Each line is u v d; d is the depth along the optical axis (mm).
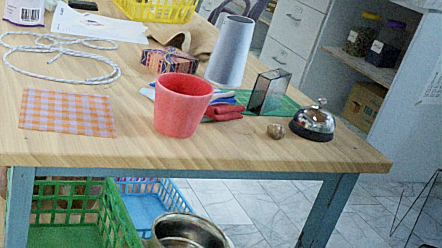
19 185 902
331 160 942
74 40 1380
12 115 949
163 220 1404
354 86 2829
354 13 2677
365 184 2472
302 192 2339
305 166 937
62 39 1375
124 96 1087
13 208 924
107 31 1482
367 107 2739
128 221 1326
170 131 937
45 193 1761
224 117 1022
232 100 1104
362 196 2370
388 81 2332
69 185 1612
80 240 1558
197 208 2129
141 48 1387
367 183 2483
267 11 3297
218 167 908
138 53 1347
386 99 2281
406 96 2281
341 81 2872
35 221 1579
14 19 1428
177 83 982
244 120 1051
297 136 1014
